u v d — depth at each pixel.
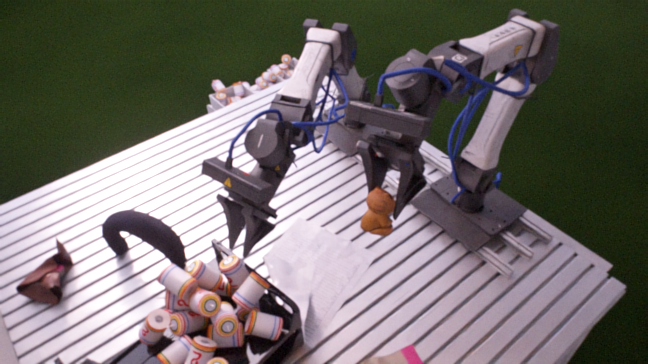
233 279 0.874
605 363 1.680
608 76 2.941
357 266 1.078
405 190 0.763
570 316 0.993
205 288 0.877
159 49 3.305
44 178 2.417
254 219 0.830
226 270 0.864
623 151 2.456
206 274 0.866
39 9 3.797
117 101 2.877
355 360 0.925
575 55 3.122
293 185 1.268
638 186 2.279
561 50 3.170
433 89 0.721
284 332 0.879
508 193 2.267
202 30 3.485
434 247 1.111
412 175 0.765
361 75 3.015
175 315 0.839
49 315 1.009
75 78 3.069
